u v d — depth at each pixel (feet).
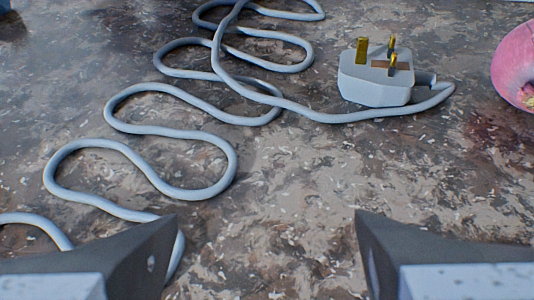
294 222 0.896
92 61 1.287
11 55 1.320
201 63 1.264
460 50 1.268
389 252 0.331
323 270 0.824
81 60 1.292
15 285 0.297
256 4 1.433
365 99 1.102
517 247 0.331
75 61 1.289
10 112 1.148
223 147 1.018
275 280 0.813
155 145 1.053
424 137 1.043
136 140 1.066
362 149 1.024
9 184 0.986
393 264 0.315
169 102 1.155
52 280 0.301
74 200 0.936
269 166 0.998
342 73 1.079
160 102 1.156
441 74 1.198
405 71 1.077
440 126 1.066
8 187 0.980
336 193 0.942
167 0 1.510
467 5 1.430
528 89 0.951
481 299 0.261
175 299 0.795
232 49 1.270
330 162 1.000
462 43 1.291
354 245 0.857
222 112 1.092
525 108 0.986
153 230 0.432
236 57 1.279
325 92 1.163
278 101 1.084
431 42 1.299
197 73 1.201
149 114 1.126
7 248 0.876
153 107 1.144
